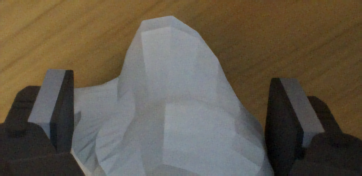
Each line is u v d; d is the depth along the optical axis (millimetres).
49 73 181
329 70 234
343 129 252
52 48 206
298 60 229
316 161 142
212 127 169
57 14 200
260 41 221
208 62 193
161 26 193
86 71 214
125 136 179
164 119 169
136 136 175
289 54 226
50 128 154
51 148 140
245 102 235
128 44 211
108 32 207
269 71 229
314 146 148
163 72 190
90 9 201
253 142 173
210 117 171
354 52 232
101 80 217
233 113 186
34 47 205
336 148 148
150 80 190
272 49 224
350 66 235
